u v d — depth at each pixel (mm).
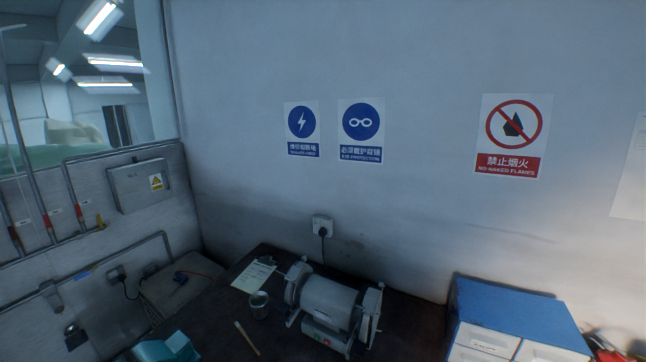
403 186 754
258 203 1199
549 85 475
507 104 540
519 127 535
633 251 420
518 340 441
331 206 941
